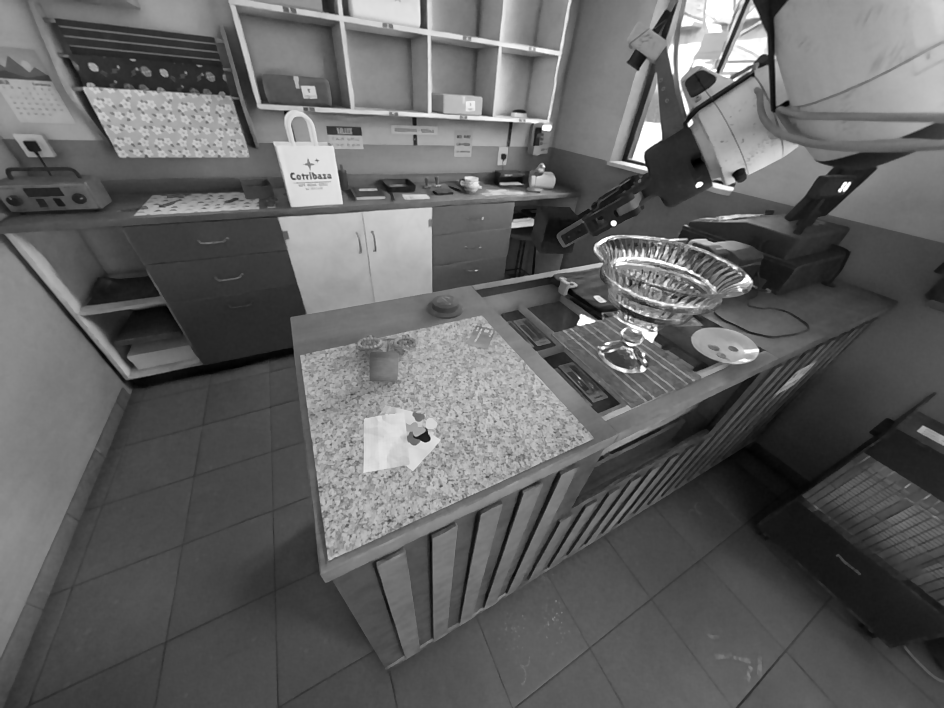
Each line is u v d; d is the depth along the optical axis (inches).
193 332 66.29
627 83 72.58
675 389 27.62
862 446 44.82
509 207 82.53
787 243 41.85
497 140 88.72
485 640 41.29
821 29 8.14
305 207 62.79
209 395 69.36
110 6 50.15
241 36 51.00
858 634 44.29
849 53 8.06
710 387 28.18
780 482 62.06
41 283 53.01
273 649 39.25
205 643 39.26
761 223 45.00
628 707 37.44
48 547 43.37
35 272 52.40
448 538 20.52
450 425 22.98
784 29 8.76
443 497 18.86
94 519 49.08
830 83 8.63
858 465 41.12
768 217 49.04
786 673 40.66
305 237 65.38
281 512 51.69
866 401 50.67
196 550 46.81
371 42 65.64
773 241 43.05
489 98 74.26
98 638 38.98
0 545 37.97
